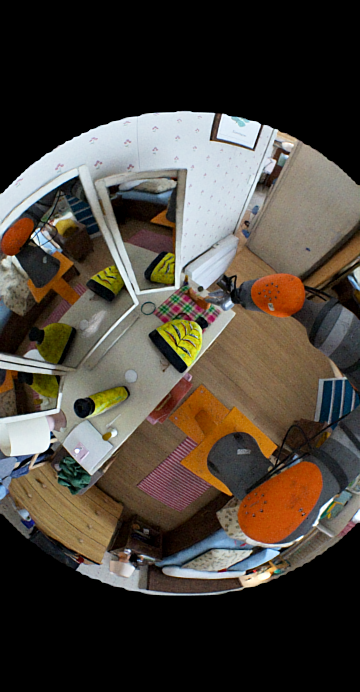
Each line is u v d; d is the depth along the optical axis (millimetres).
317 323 257
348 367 222
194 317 662
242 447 440
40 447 313
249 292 388
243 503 199
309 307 328
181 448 1222
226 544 589
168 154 174
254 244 1599
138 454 1187
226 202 565
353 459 111
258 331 1494
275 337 1498
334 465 134
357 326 181
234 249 1034
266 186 2794
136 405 578
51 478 672
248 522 148
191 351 570
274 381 1404
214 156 232
